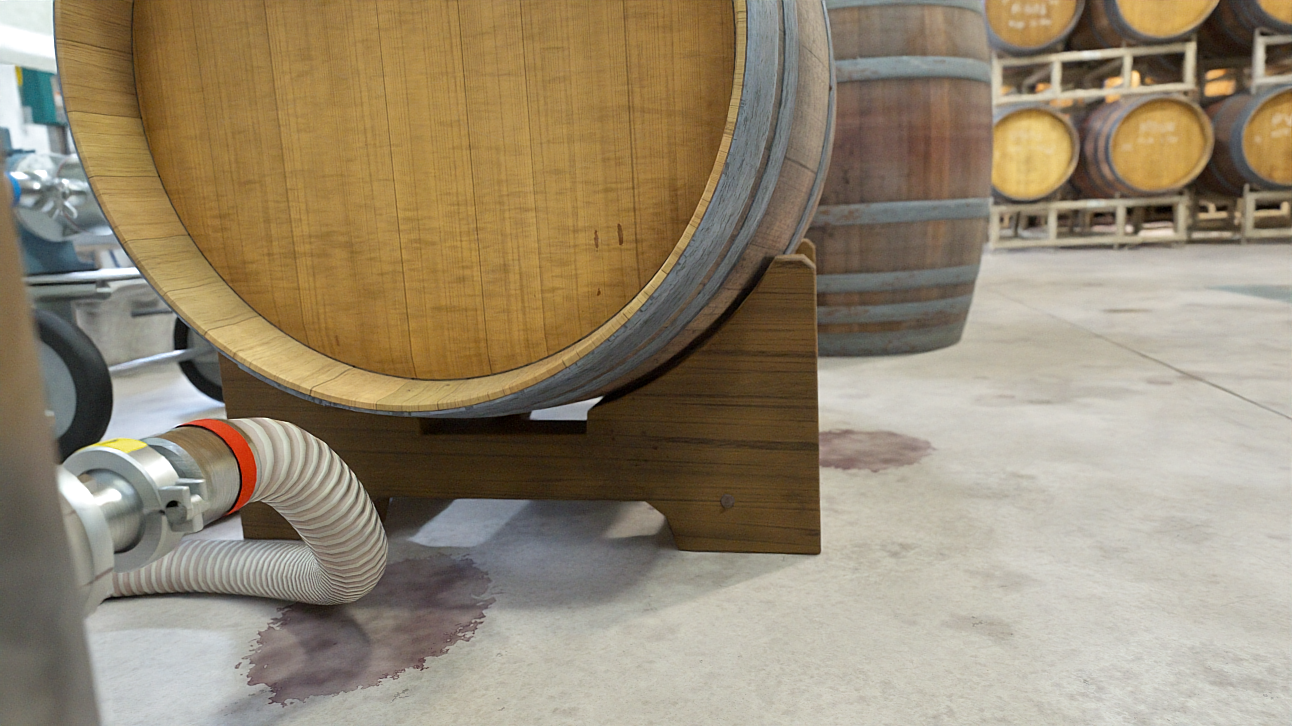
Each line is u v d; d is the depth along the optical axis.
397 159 0.688
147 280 0.688
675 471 0.822
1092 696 0.557
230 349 0.683
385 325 0.716
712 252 0.636
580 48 0.644
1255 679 0.567
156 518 0.385
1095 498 0.925
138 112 0.731
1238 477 0.969
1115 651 0.611
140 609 0.768
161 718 0.589
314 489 0.510
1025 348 1.899
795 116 0.690
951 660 0.611
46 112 4.266
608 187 0.659
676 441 0.817
